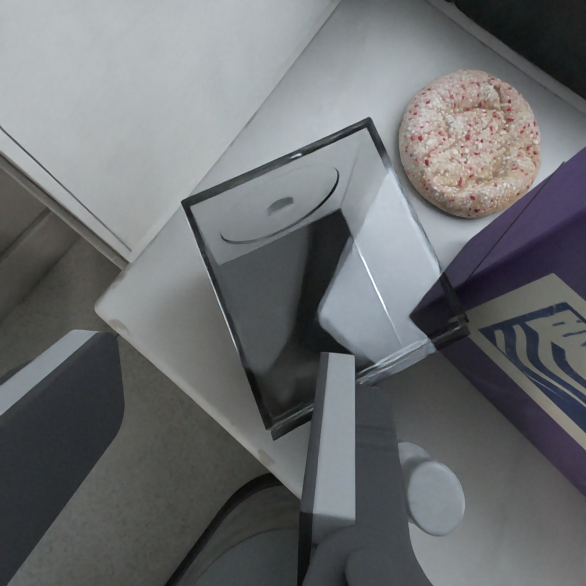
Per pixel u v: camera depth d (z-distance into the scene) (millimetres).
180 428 730
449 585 201
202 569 464
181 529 700
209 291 222
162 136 190
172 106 184
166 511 704
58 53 127
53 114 137
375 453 66
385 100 251
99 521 697
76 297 765
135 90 161
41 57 124
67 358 79
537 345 148
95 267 778
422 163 230
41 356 79
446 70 257
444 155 232
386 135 246
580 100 257
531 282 127
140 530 698
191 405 738
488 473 212
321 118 246
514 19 247
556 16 233
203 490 713
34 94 128
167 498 708
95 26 132
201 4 166
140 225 217
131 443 722
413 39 260
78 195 167
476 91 238
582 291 115
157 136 187
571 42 237
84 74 138
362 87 252
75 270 775
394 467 64
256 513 534
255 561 426
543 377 160
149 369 747
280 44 236
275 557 428
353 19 260
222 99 216
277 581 424
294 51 255
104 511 700
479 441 215
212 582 421
